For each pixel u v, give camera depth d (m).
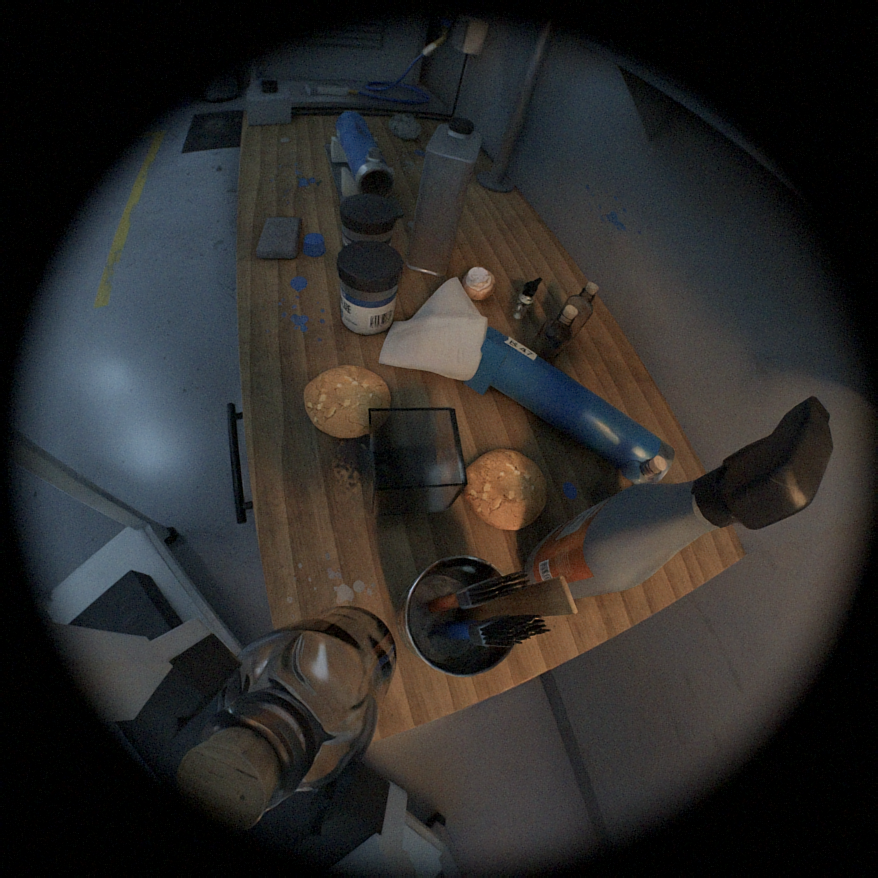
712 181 0.368
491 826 0.893
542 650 0.333
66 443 1.105
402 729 0.280
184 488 1.154
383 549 0.346
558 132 0.579
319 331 0.444
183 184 1.882
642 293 0.522
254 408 0.381
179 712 0.055
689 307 0.454
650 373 0.545
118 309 1.399
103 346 1.306
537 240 0.644
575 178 0.580
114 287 1.446
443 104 0.928
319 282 0.482
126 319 1.386
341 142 0.585
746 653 0.453
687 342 0.471
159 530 0.959
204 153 2.084
